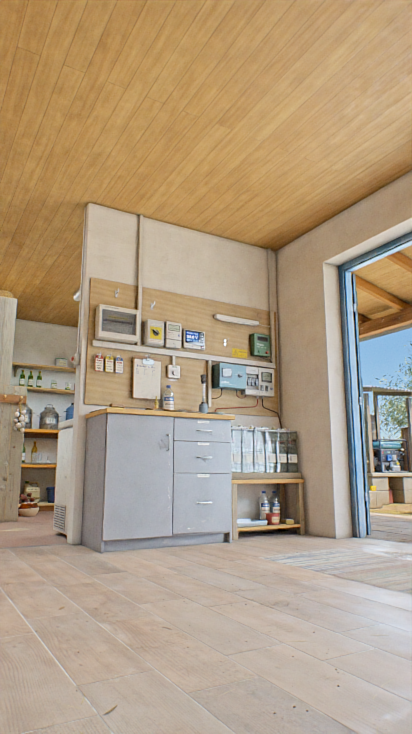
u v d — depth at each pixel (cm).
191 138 307.5
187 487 332.7
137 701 107.7
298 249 436.9
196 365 401.0
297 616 170.7
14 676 120.7
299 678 119.7
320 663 129.1
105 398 359.2
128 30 232.1
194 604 185.9
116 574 239.4
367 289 546.4
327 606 183.3
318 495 385.8
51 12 223.0
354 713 102.5
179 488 329.7
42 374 677.4
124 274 384.8
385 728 96.5
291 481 391.2
